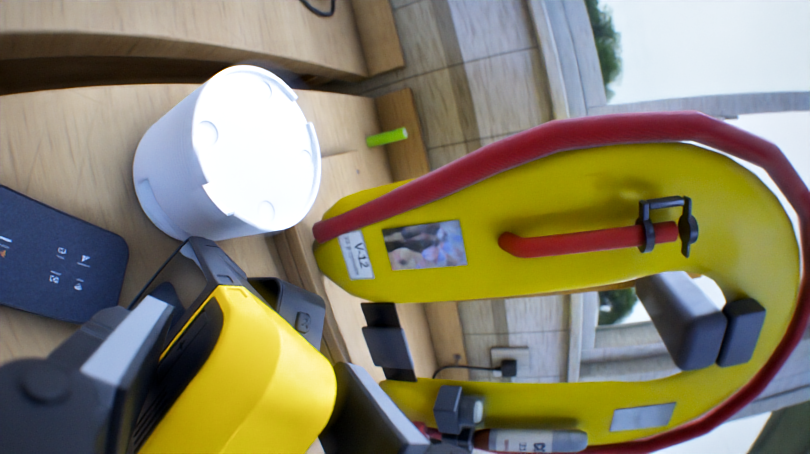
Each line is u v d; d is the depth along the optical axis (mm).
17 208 82
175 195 138
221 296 63
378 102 520
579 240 186
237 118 149
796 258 140
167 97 179
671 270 195
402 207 248
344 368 73
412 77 503
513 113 468
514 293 249
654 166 176
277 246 277
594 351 592
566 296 537
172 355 56
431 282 269
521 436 268
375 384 70
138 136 159
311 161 210
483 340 632
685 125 153
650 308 260
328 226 281
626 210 192
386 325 306
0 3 57
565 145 191
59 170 110
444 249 252
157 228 172
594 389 251
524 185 215
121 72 227
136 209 158
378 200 257
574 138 186
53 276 98
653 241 161
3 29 64
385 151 541
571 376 557
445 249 252
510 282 244
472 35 445
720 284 179
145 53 177
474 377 675
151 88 166
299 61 337
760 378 175
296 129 196
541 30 385
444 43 465
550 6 416
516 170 216
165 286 99
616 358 578
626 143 182
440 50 471
